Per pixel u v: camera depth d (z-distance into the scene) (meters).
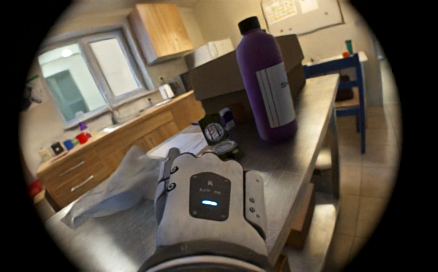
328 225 0.740
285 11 2.034
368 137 1.444
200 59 2.501
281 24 2.151
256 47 0.268
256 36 0.269
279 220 0.175
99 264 0.193
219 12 2.605
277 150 0.302
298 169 0.237
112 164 1.431
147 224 0.243
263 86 0.291
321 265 0.591
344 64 1.101
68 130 1.619
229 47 2.579
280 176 0.238
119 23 1.991
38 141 1.416
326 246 0.655
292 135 0.327
